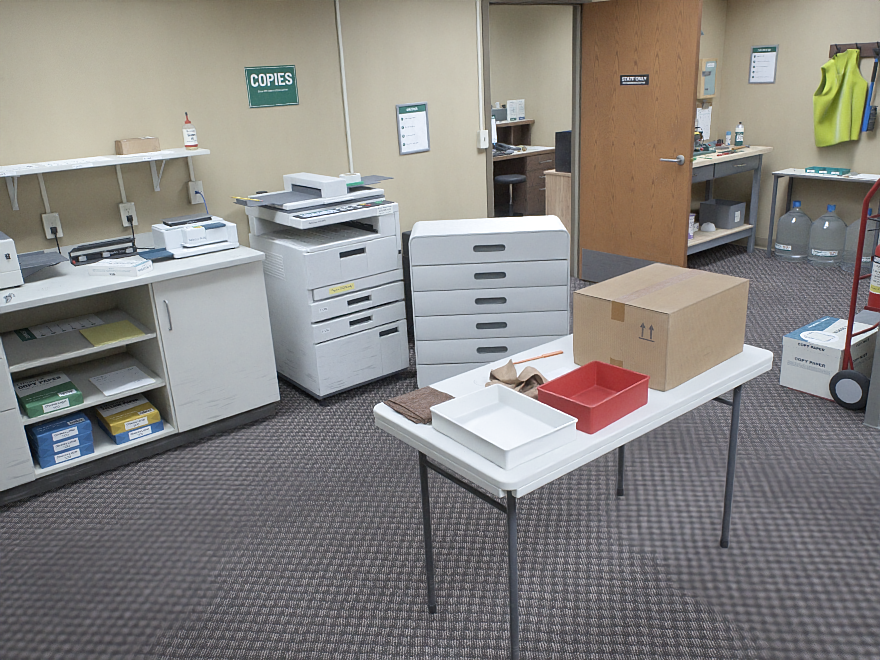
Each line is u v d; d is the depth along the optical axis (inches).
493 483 72.96
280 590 103.49
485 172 205.58
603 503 119.69
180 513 122.95
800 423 141.84
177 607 101.26
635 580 101.87
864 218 137.31
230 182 161.72
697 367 92.31
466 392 91.56
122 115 145.39
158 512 123.57
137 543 115.63
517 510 118.99
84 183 143.99
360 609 99.07
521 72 334.93
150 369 144.91
